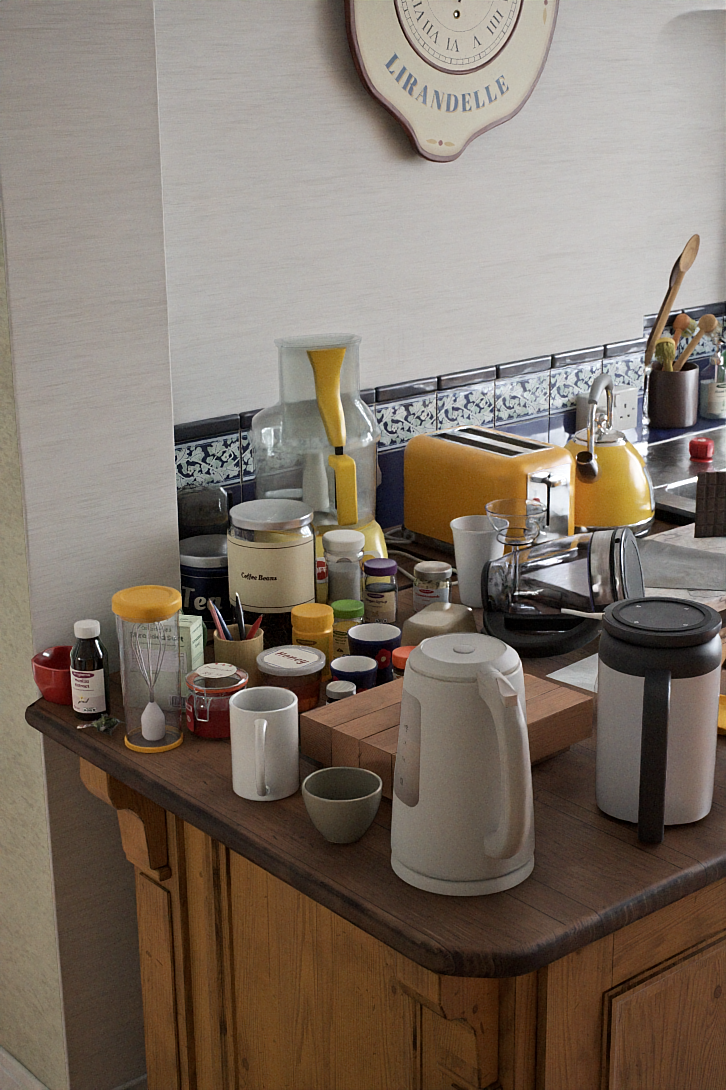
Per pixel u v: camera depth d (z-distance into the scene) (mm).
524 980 1854
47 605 2454
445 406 3225
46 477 2405
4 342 2337
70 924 2611
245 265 2869
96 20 2292
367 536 2817
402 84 2946
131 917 2685
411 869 1906
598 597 2541
